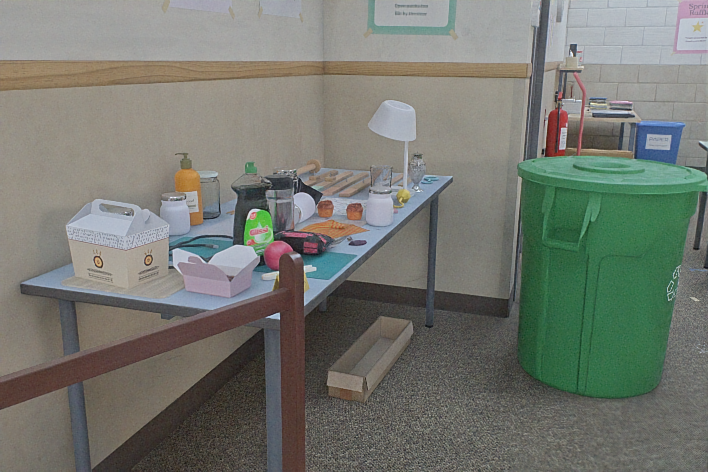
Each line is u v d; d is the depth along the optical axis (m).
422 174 2.745
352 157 3.471
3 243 1.585
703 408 2.558
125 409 2.093
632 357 2.565
